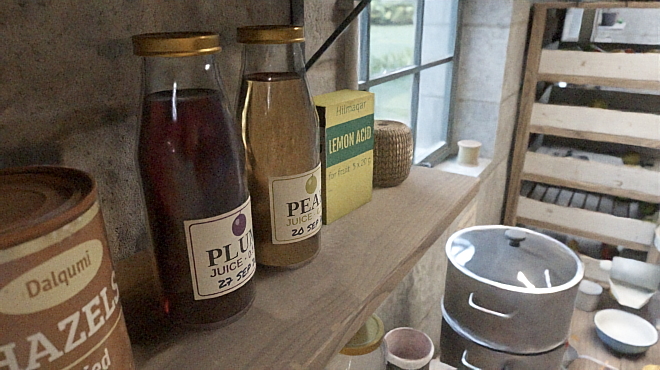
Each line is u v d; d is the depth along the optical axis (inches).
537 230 88.61
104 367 9.48
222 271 12.24
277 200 14.47
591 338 59.53
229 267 12.35
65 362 8.62
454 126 66.21
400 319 44.29
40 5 12.80
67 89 13.86
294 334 12.73
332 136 17.75
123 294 14.53
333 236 17.96
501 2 57.82
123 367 10.18
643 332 58.33
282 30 13.10
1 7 12.04
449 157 65.98
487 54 60.68
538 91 86.50
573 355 55.46
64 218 8.13
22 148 13.12
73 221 8.35
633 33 171.24
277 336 12.66
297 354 12.02
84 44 14.03
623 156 75.62
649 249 67.86
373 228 18.56
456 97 64.71
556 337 34.69
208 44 10.77
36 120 13.29
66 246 8.25
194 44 10.49
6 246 7.42
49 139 13.70
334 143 17.94
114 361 9.79
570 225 73.53
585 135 68.14
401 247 17.13
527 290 32.51
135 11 15.22
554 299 32.99
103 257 9.37
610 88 155.46
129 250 16.82
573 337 59.69
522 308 33.13
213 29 18.13
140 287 14.88
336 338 12.86
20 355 8.01
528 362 34.88
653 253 66.83
